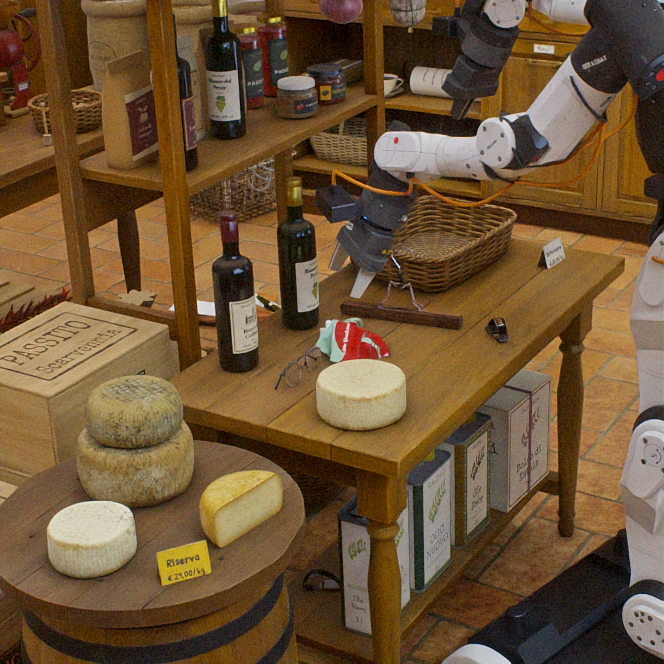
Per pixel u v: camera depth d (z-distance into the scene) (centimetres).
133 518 209.2
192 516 219.0
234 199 557.7
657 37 190.4
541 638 259.8
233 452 237.1
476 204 227.6
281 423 239.7
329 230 521.2
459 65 259.3
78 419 251.7
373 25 312.0
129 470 217.2
